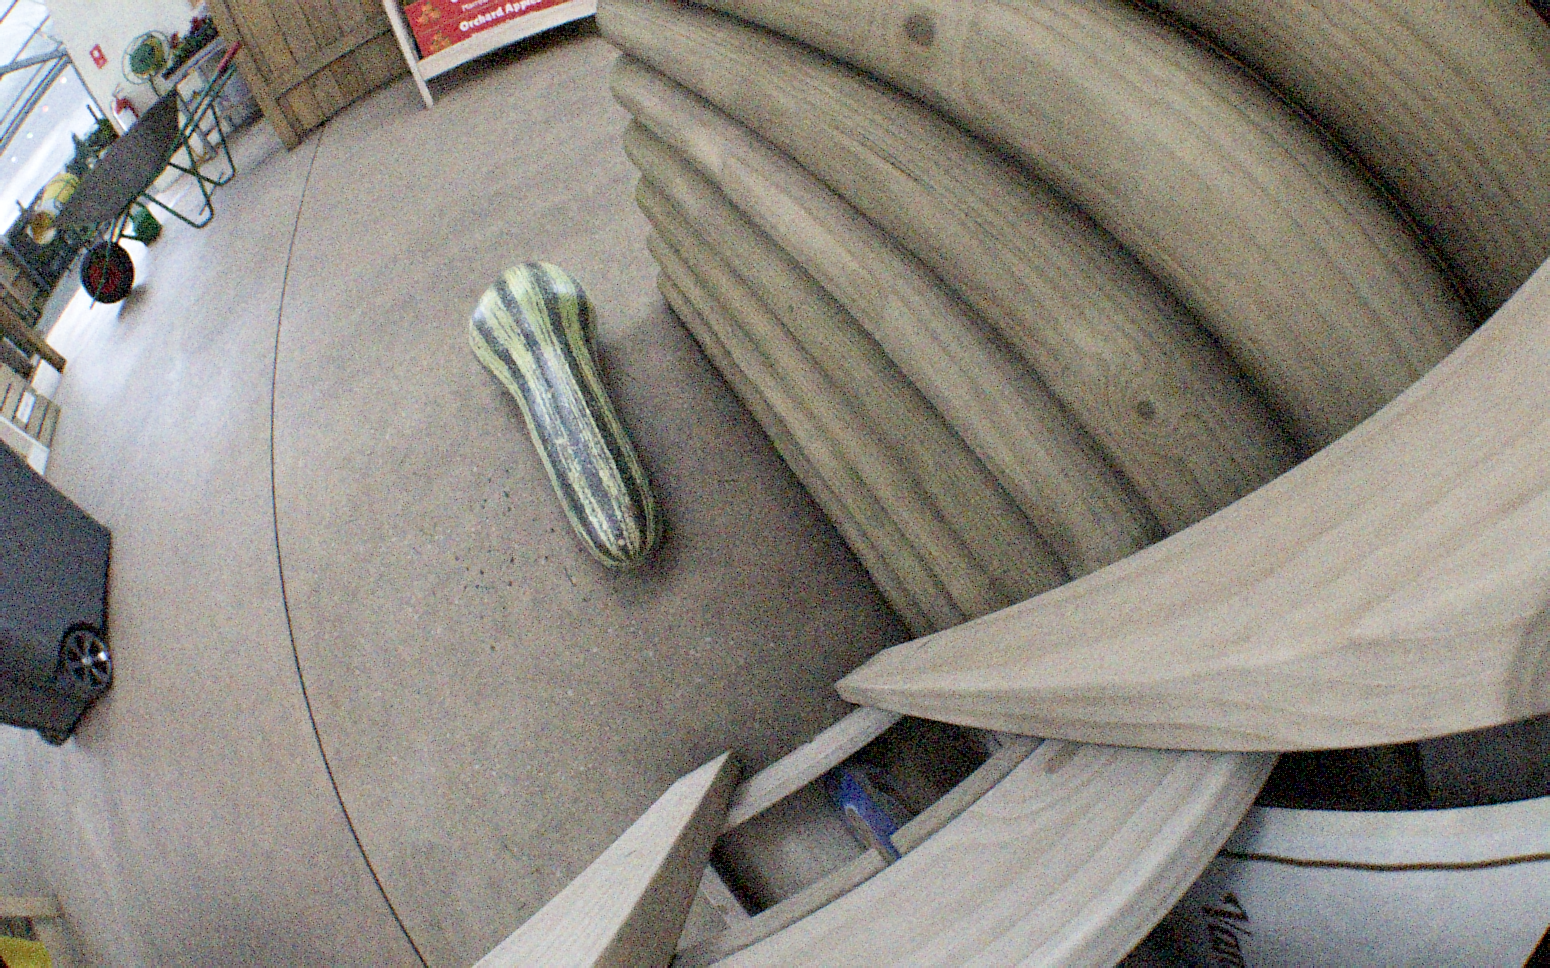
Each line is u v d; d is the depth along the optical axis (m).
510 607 0.509
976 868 0.076
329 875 0.334
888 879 0.092
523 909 0.358
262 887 0.294
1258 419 0.107
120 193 0.645
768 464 0.583
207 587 0.489
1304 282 0.068
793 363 0.396
